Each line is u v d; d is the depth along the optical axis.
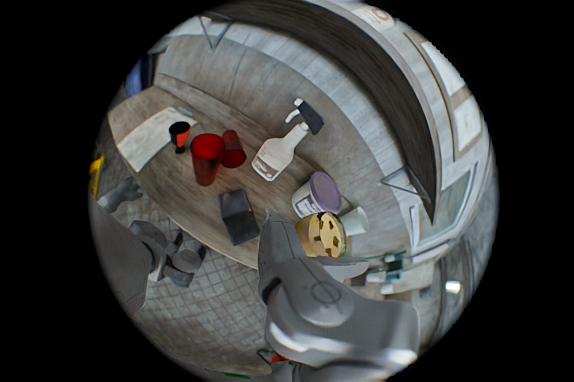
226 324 0.477
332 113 0.293
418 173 0.235
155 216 0.520
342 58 0.130
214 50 0.116
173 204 0.179
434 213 0.183
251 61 0.186
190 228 0.191
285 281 0.056
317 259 0.112
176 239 0.587
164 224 0.568
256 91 0.274
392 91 0.105
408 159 0.278
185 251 0.290
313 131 0.257
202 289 0.557
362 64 0.102
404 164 0.325
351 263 0.109
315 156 0.426
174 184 0.194
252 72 0.219
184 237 0.665
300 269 0.065
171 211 0.170
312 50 0.147
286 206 0.404
